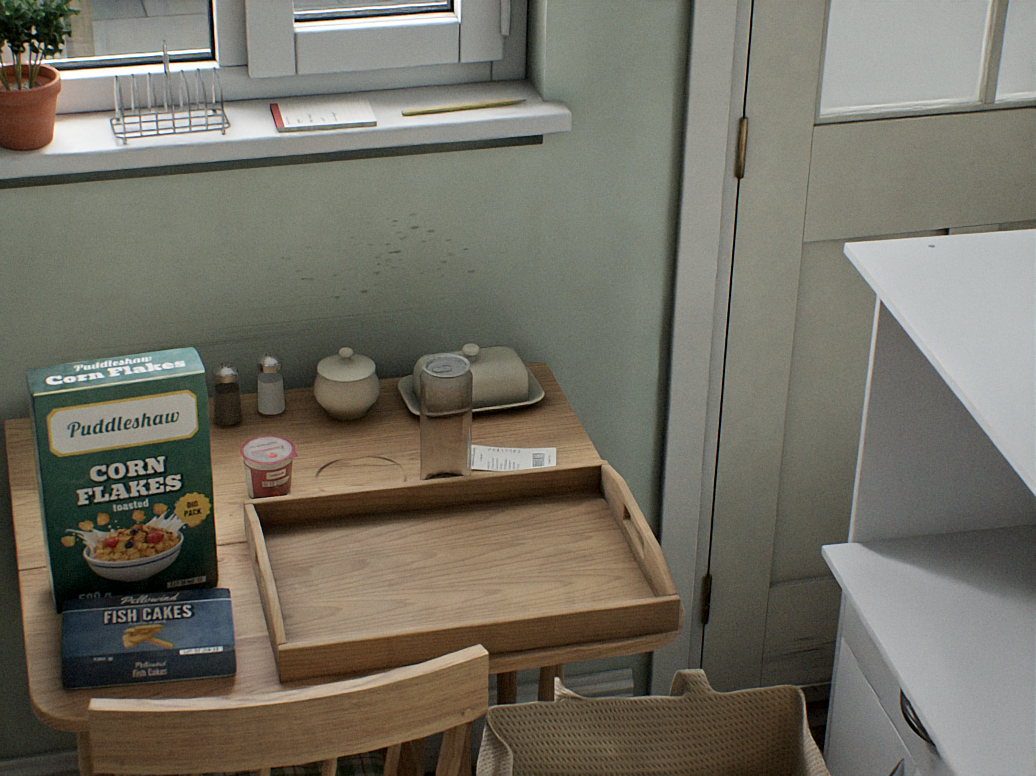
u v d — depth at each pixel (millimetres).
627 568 2483
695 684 2241
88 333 2801
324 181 2782
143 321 2813
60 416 2270
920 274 2411
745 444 3174
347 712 2096
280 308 2857
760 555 3286
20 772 3099
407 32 2778
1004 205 3085
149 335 2825
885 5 2894
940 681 2413
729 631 3345
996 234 2511
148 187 2722
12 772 3097
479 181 2841
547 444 2747
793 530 3296
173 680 2287
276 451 2588
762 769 2276
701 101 2851
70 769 3117
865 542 2664
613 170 2885
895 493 2640
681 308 3004
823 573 3354
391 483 2654
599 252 2943
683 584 3250
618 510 2557
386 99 2805
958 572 2609
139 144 2653
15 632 2998
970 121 2999
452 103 2797
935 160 3016
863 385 3194
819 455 3237
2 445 2849
